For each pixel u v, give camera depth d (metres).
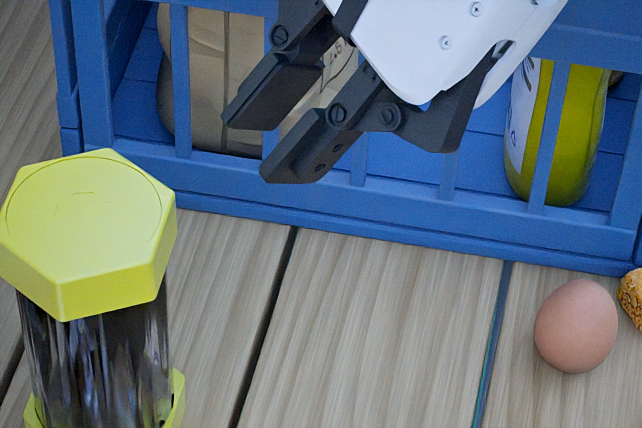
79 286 0.671
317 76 0.691
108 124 0.875
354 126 0.654
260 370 0.838
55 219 0.690
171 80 0.932
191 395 0.826
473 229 0.880
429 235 0.891
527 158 0.882
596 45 0.770
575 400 0.833
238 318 0.861
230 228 0.904
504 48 0.643
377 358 0.846
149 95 0.956
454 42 0.609
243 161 0.884
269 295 0.879
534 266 0.893
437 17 0.612
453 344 0.854
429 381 0.838
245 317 0.862
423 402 0.828
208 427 0.813
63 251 0.678
